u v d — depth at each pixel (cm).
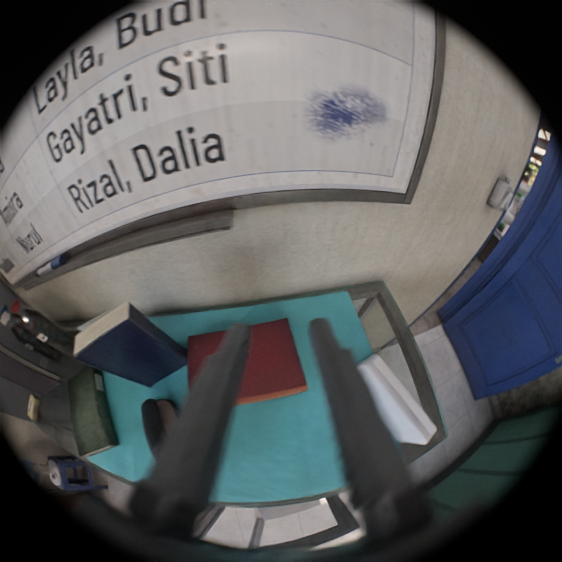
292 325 33.9
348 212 24.5
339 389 5.2
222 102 10.7
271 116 12.6
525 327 39.8
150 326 20.1
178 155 13.8
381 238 29.5
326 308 36.0
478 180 18.3
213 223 16.4
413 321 81.4
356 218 25.5
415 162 16.7
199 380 5.9
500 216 26.0
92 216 15.1
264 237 26.2
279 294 38.2
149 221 18.4
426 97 9.0
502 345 58.2
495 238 147.1
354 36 5.1
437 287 53.3
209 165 15.6
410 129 13.1
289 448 19.7
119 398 22.5
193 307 37.3
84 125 6.6
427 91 8.3
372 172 18.2
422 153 15.2
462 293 103.8
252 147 14.9
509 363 48.5
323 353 7.3
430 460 55.7
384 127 13.4
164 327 33.8
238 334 9.4
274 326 31.3
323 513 47.1
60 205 11.4
